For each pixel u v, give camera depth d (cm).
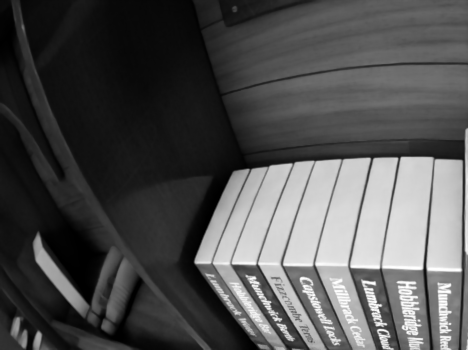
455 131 36.8
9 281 28.6
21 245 31.7
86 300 51.0
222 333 37.7
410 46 29.5
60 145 12.1
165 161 25.3
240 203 33.2
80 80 11.9
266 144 38.6
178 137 26.6
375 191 32.6
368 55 30.3
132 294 50.1
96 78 13.6
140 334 47.4
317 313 35.2
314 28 27.7
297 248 30.0
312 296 32.9
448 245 29.4
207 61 28.3
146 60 19.1
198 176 31.1
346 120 36.3
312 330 38.2
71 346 51.6
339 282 30.8
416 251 29.3
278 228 31.2
